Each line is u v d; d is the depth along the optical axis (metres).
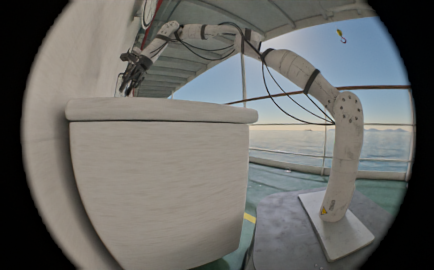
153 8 0.674
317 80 0.280
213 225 0.318
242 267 0.304
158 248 0.221
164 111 0.242
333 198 0.208
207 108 0.293
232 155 0.348
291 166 1.707
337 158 0.225
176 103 0.256
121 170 0.201
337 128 0.223
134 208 0.207
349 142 0.193
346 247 0.079
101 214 0.156
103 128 0.181
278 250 0.174
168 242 0.240
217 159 0.323
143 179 0.226
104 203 0.167
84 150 0.153
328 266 0.067
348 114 0.193
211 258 0.314
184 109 0.263
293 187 1.114
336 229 0.152
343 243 0.095
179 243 0.257
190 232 0.278
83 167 0.148
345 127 0.202
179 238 0.259
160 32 0.404
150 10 0.626
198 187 0.295
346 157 0.197
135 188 0.215
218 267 0.325
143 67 0.428
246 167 0.380
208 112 0.294
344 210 0.180
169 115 0.249
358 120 0.173
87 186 0.148
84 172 0.148
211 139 0.313
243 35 0.387
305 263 0.106
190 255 0.271
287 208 0.348
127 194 0.203
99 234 0.138
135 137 0.220
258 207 0.387
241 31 0.381
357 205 0.194
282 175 1.511
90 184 0.154
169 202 0.254
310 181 1.169
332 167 0.242
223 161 0.333
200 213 0.296
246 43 0.412
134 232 0.195
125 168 0.206
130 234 0.188
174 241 0.250
